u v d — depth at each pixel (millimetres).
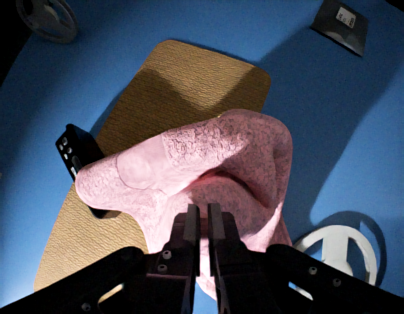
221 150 138
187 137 137
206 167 161
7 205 318
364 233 285
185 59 370
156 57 375
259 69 360
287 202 305
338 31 368
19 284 279
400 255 268
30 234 303
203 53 373
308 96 348
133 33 401
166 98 350
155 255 80
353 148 322
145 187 182
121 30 406
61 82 379
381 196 298
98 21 421
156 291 51
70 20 326
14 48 867
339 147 323
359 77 358
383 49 381
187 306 57
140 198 217
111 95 362
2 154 345
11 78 398
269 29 391
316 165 317
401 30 407
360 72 361
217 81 355
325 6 396
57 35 400
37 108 367
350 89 351
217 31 392
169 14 412
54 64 394
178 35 393
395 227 283
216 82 355
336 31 369
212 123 140
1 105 379
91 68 382
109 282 60
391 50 381
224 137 137
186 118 340
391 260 268
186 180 214
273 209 200
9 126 361
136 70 374
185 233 89
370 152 319
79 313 50
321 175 313
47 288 51
